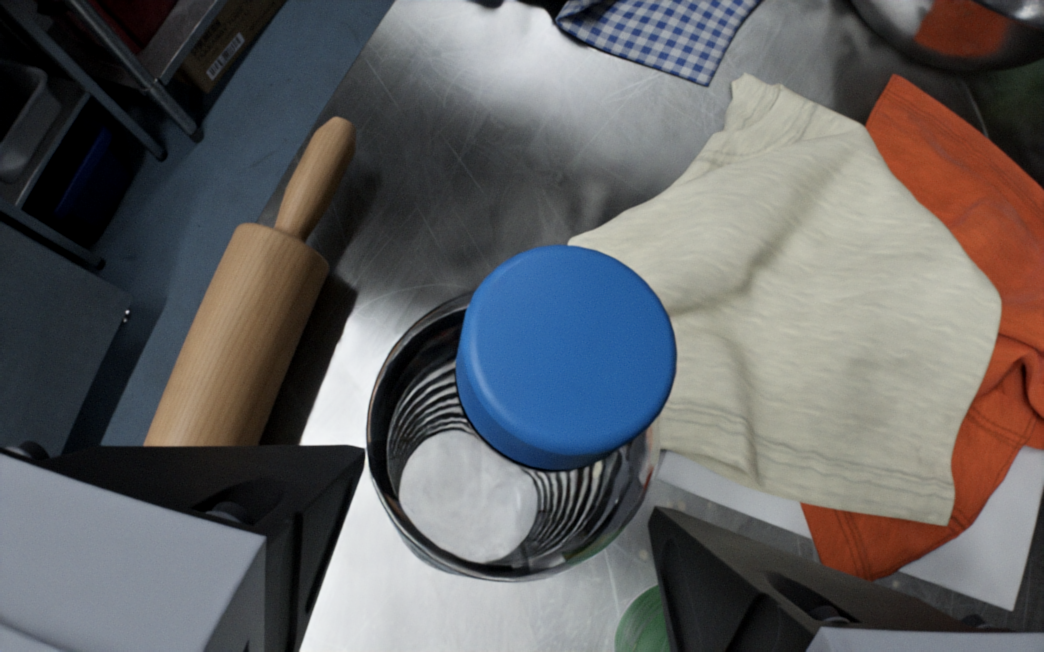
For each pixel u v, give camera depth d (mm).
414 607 299
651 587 293
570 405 70
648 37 380
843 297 309
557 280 75
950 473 292
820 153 327
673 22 381
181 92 1501
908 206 319
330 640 296
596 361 72
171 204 1406
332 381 332
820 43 377
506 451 77
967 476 292
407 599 300
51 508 50
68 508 51
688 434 306
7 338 911
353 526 311
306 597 84
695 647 93
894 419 295
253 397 292
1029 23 262
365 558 306
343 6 1541
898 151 345
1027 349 270
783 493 297
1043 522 288
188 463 78
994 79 366
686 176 341
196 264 1356
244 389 287
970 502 286
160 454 78
